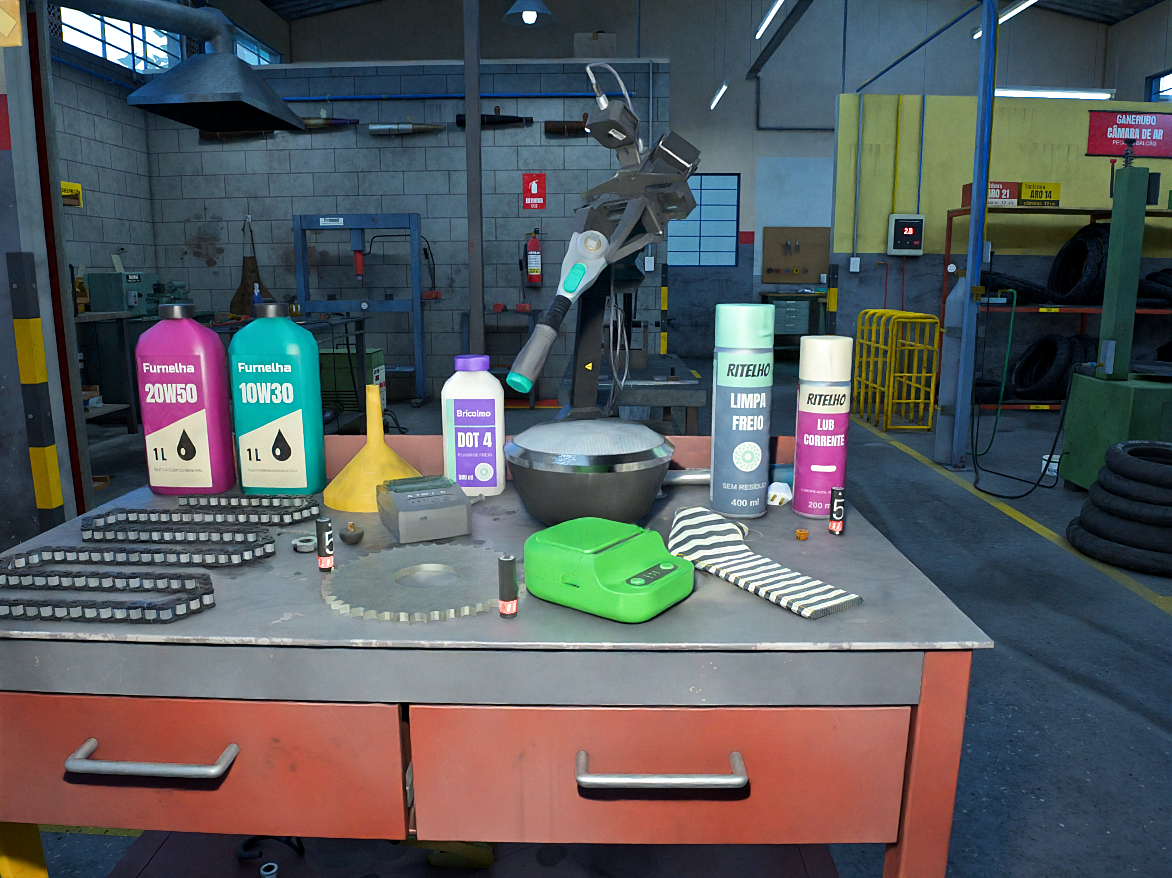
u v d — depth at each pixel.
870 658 0.627
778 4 5.840
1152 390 3.779
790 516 0.939
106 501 4.153
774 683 0.632
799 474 0.930
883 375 7.263
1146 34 9.434
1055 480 4.568
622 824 0.662
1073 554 3.346
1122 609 2.783
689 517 0.801
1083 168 6.882
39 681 0.644
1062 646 2.512
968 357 4.708
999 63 10.338
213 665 0.638
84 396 2.982
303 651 0.634
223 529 0.839
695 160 0.999
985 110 4.441
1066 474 4.353
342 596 0.687
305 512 0.923
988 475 4.690
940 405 4.918
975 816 1.717
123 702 0.649
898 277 7.094
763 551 0.821
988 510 3.991
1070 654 2.457
